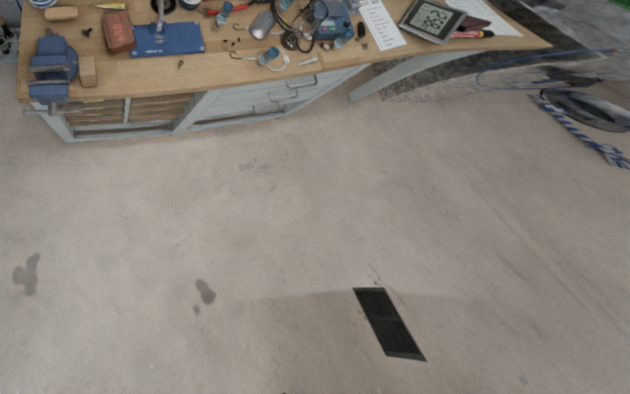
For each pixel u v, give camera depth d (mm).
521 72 1140
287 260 1238
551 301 1246
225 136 1604
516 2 1113
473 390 1106
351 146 1529
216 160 1533
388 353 1114
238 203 1401
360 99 1684
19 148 1552
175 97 1128
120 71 867
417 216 1339
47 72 782
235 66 877
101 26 942
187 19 959
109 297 1164
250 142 1580
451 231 1320
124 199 1427
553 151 1546
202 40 910
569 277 1290
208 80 855
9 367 1051
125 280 1204
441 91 1450
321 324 1130
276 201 1394
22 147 1556
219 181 1471
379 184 1411
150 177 1490
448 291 1216
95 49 902
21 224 1332
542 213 1394
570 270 1302
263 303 1154
